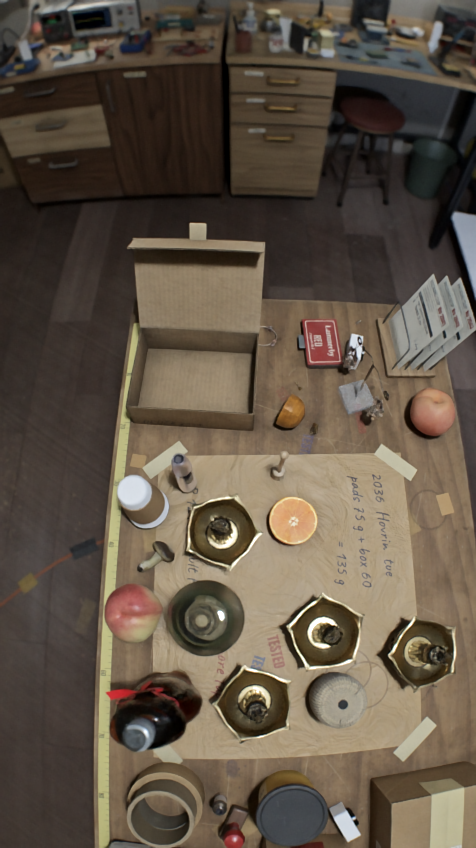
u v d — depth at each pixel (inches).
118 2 54.39
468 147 86.29
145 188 79.90
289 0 61.82
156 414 28.14
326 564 26.41
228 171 88.65
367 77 76.05
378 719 22.77
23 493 62.29
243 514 26.03
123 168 75.21
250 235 81.02
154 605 23.31
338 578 26.08
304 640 23.58
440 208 85.61
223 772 21.70
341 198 82.75
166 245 24.63
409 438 29.52
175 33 58.35
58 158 71.91
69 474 63.48
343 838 19.86
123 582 25.98
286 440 29.46
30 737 49.20
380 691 23.42
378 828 18.67
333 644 21.33
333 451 29.18
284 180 78.03
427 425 27.55
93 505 61.79
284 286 76.32
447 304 27.32
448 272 78.47
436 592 25.63
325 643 21.36
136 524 26.54
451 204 69.67
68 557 58.94
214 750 22.21
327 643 21.35
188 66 56.84
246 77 58.68
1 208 85.80
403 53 57.67
